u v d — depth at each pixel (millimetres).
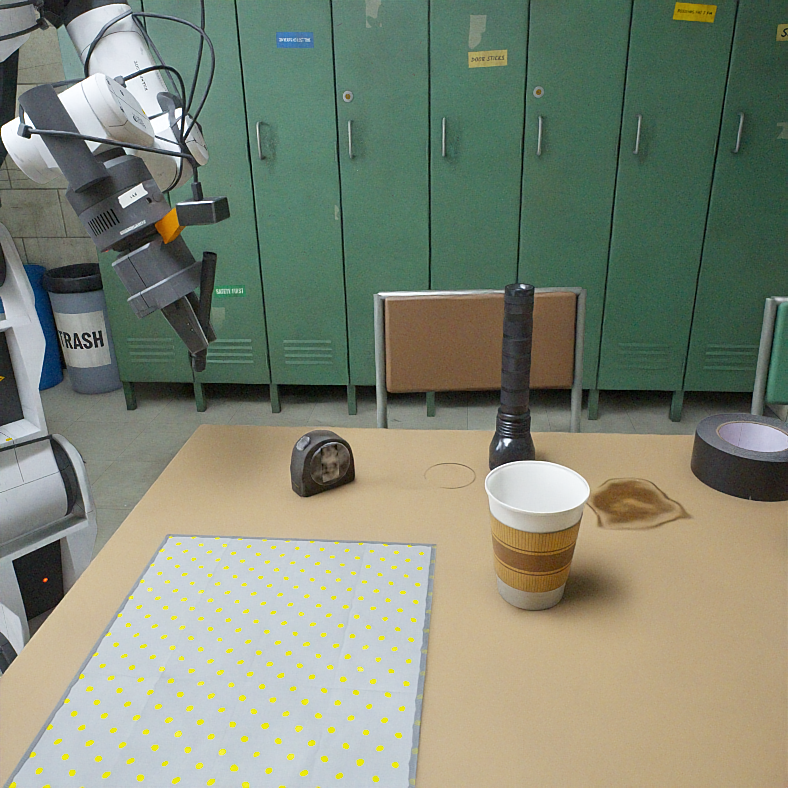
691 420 2707
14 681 587
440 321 1428
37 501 1062
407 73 2306
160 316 2715
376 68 2309
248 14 2285
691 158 2321
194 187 738
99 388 3067
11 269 1010
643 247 2444
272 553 739
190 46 2338
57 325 2990
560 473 666
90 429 2754
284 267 2594
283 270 2599
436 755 513
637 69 2237
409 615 648
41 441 1058
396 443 962
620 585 681
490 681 575
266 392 3051
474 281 2546
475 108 2326
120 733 535
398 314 1424
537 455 922
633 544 741
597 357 2603
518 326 807
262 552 741
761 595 663
